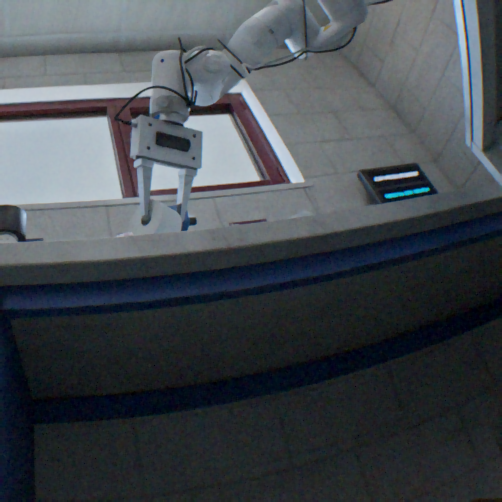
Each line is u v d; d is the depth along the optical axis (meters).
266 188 1.575
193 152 0.805
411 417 0.851
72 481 0.870
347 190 1.538
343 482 0.767
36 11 2.220
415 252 0.579
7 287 0.601
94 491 0.848
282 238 0.579
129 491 0.842
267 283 0.578
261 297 0.685
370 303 0.778
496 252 0.735
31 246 0.596
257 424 0.936
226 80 0.824
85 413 0.939
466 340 0.978
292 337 0.836
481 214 0.607
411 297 0.801
